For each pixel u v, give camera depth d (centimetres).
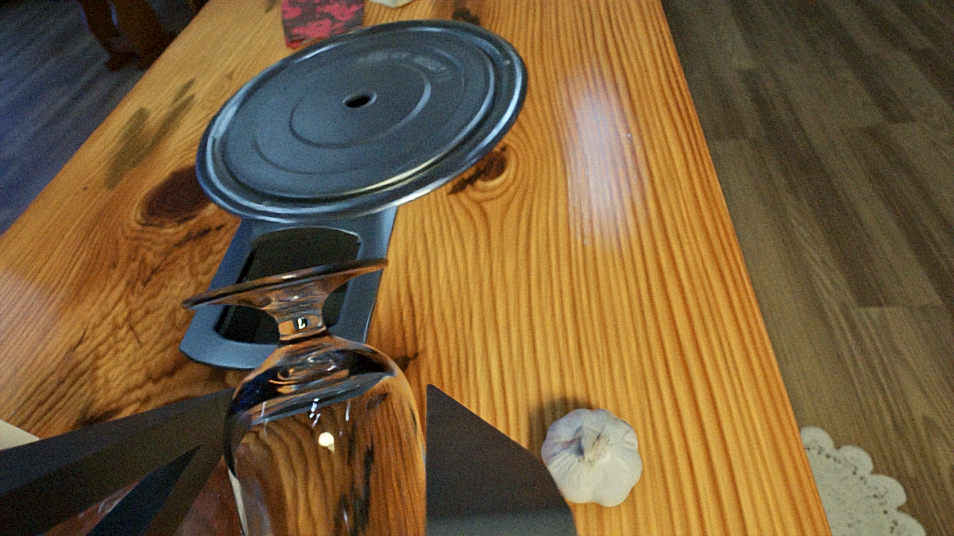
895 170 131.2
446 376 34.9
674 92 49.9
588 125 49.1
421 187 47.0
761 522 26.3
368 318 38.9
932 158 131.5
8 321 46.6
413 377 35.3
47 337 44.4
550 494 7.3
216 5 88.4
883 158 134.5
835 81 157.1
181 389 38.3
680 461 28.8
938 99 144.3
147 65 259.0
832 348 105.3
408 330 37.9
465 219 44.1
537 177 45.8
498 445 9.2
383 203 46.6
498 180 46.5
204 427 12.6
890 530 84.2
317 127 56.7
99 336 43.3
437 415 11.2
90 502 9.3
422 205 46.3
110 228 52.8
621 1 63.2
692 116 47.2
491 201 44.9
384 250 43.1
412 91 57.8
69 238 53.0
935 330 103.7
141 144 62.7
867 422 95.3
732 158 144.5
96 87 255.6
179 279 46.0
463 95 55.6
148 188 56.2
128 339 42.5
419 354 36.4
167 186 55.8
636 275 37.2
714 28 187.6
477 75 57.6
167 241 49.7
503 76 57.0
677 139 45.6
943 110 141.3
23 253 52.8
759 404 30.0
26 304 47.7
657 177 43.1
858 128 142.9
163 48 266.1
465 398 33.6
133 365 40.6
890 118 143.0
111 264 49.1
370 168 50.3
